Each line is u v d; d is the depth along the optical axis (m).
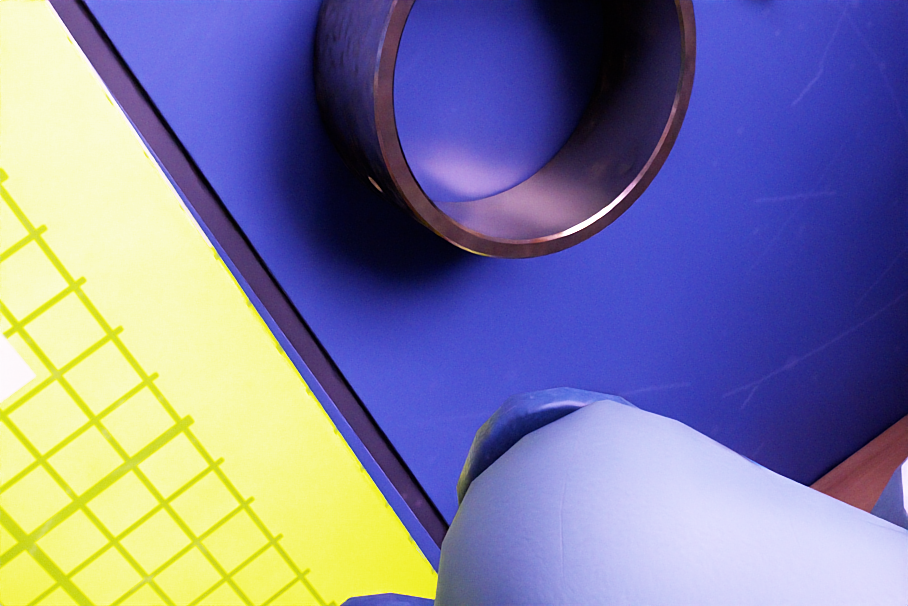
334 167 0.194
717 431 0.260
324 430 0.207
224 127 0.183
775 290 0.254
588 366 0.235
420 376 0.217
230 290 0.189
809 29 0.233
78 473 0.187
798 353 0.264
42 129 0.167
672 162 0.228
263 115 0.185
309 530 0.213
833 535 0.068
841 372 0.274
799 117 0.240
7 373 0.176
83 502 0.190
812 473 0.282
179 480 0.197
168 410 0.191
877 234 0.264
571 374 0.234
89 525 0.192
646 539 0.066
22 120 0.165
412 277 0.209
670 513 0.067
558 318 0.228
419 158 0.201
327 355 0.207
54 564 0.191
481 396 0.225
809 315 0.262
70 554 0.192
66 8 0.167
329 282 0.201
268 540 0.209
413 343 0.213
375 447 0.219
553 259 0.222
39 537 0.188
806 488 0.071
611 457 0.070
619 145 0.203
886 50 0.246
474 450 0.083
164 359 0.188
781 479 0.071
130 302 0.182
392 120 0.171
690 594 0.065
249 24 0.179
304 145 0.190
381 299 0.207
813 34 0.234
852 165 0.252
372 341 0.209
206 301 0.188
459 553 0.072
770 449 0.271
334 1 0.180
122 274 0.180
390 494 0.223
